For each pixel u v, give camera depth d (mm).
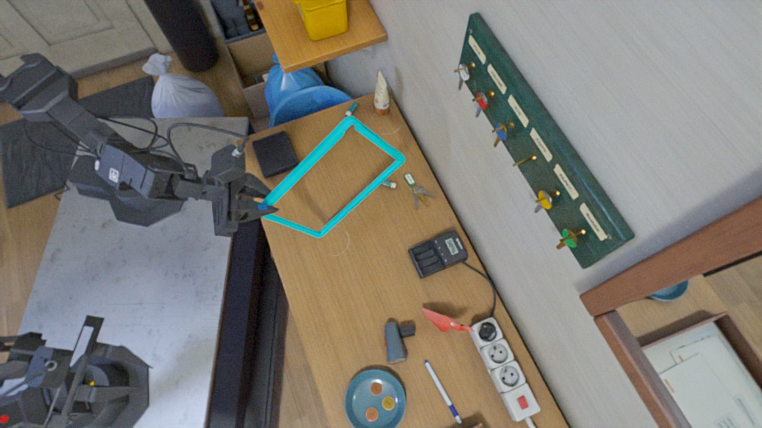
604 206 506
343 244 1022
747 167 345
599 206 510
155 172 662
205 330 1014
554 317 772
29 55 772
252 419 1455
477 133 793
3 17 1942
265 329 1572
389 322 948
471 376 901
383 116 1165
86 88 2309
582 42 463
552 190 593
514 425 863
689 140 385
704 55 344
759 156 333
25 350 589
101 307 1040
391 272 993
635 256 509
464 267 994
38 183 2073
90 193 1153
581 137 522
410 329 913
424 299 966
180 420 938
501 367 867
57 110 729
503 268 917
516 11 551
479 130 781
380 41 1082
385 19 1048
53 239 1112
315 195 1075
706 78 350
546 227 681
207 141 1222
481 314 951
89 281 1066
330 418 874
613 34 421
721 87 341
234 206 733
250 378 1507
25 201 2035
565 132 547
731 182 362
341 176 1095
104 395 632
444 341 930
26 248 1952
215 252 1090
